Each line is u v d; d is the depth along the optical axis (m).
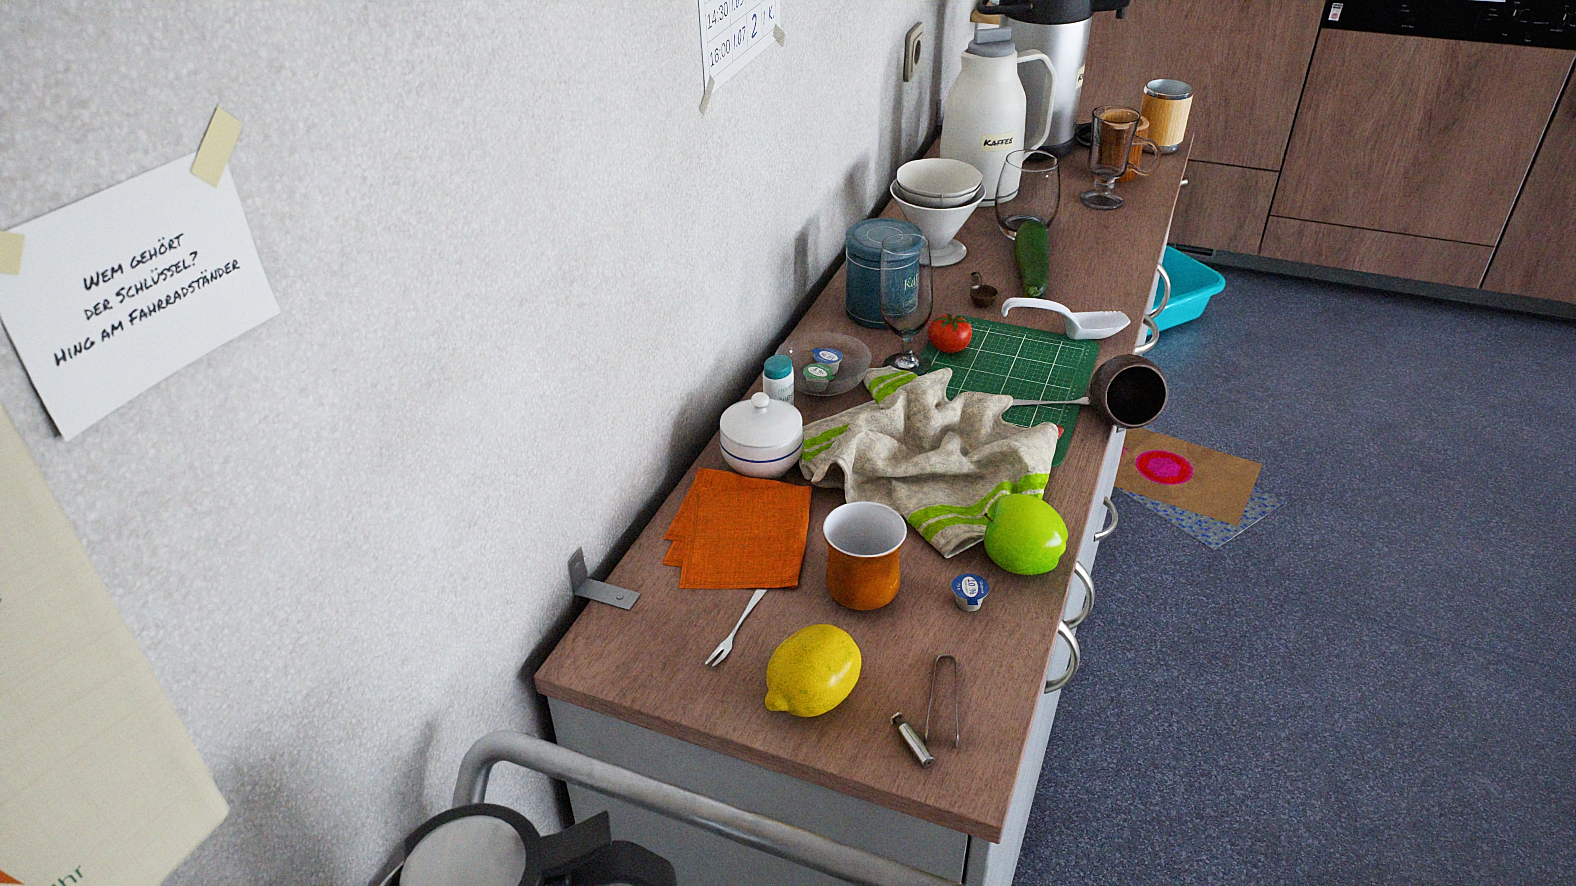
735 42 1.200
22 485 0.462
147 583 0.627
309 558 0.747
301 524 0.733
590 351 1.048
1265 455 2.713
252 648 0.716
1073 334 1.478
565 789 1.208
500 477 0.948
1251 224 3.277
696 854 1.132
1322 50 2.946
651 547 1.179
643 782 0.852
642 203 1.082
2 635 0.482
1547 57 2.771
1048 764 1.998
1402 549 2.439
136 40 0.551
